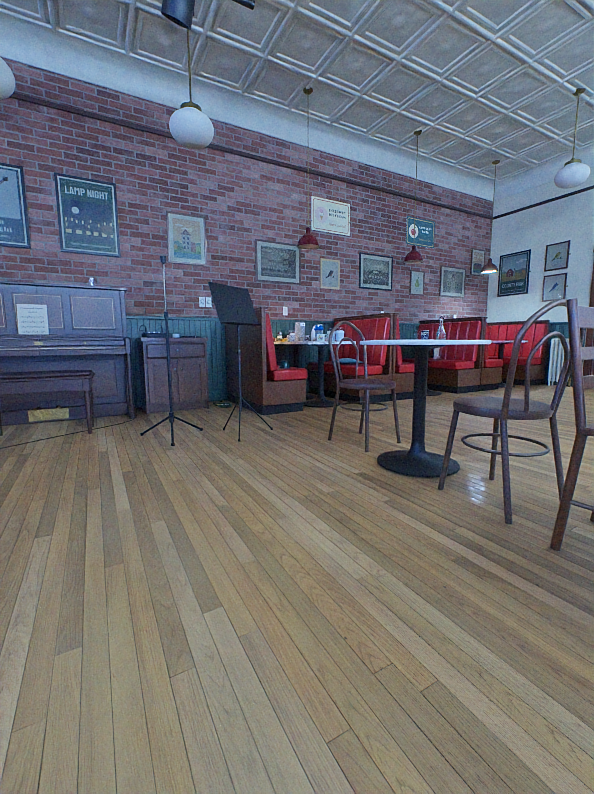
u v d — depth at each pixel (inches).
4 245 136.88
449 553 50.67
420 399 84.29
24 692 30.85
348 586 43.94
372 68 150.95
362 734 27.37
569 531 56.29
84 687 31.28
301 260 198.70
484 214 266.80
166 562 48.96
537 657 33.94
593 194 217.31
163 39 135.44
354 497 69.07
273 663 33.46
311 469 84.38
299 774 24.86
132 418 142.14
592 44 139.07
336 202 205.09
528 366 56.52
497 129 194.58
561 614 39.24
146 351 146.87
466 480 77.15
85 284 151.59
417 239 237.69
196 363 156.85
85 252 149.55
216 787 24.16
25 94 135.56
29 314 130.21
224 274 179.17
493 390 217.25
